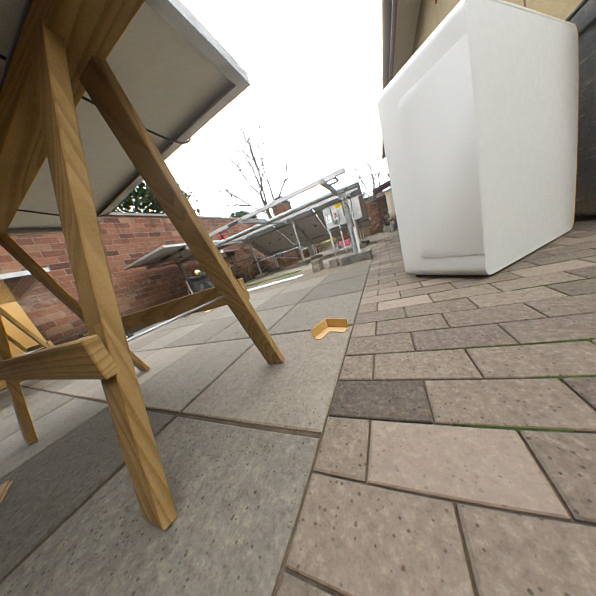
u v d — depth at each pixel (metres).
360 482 0.264
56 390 1.148
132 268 3.098
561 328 0.397
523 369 0.339
